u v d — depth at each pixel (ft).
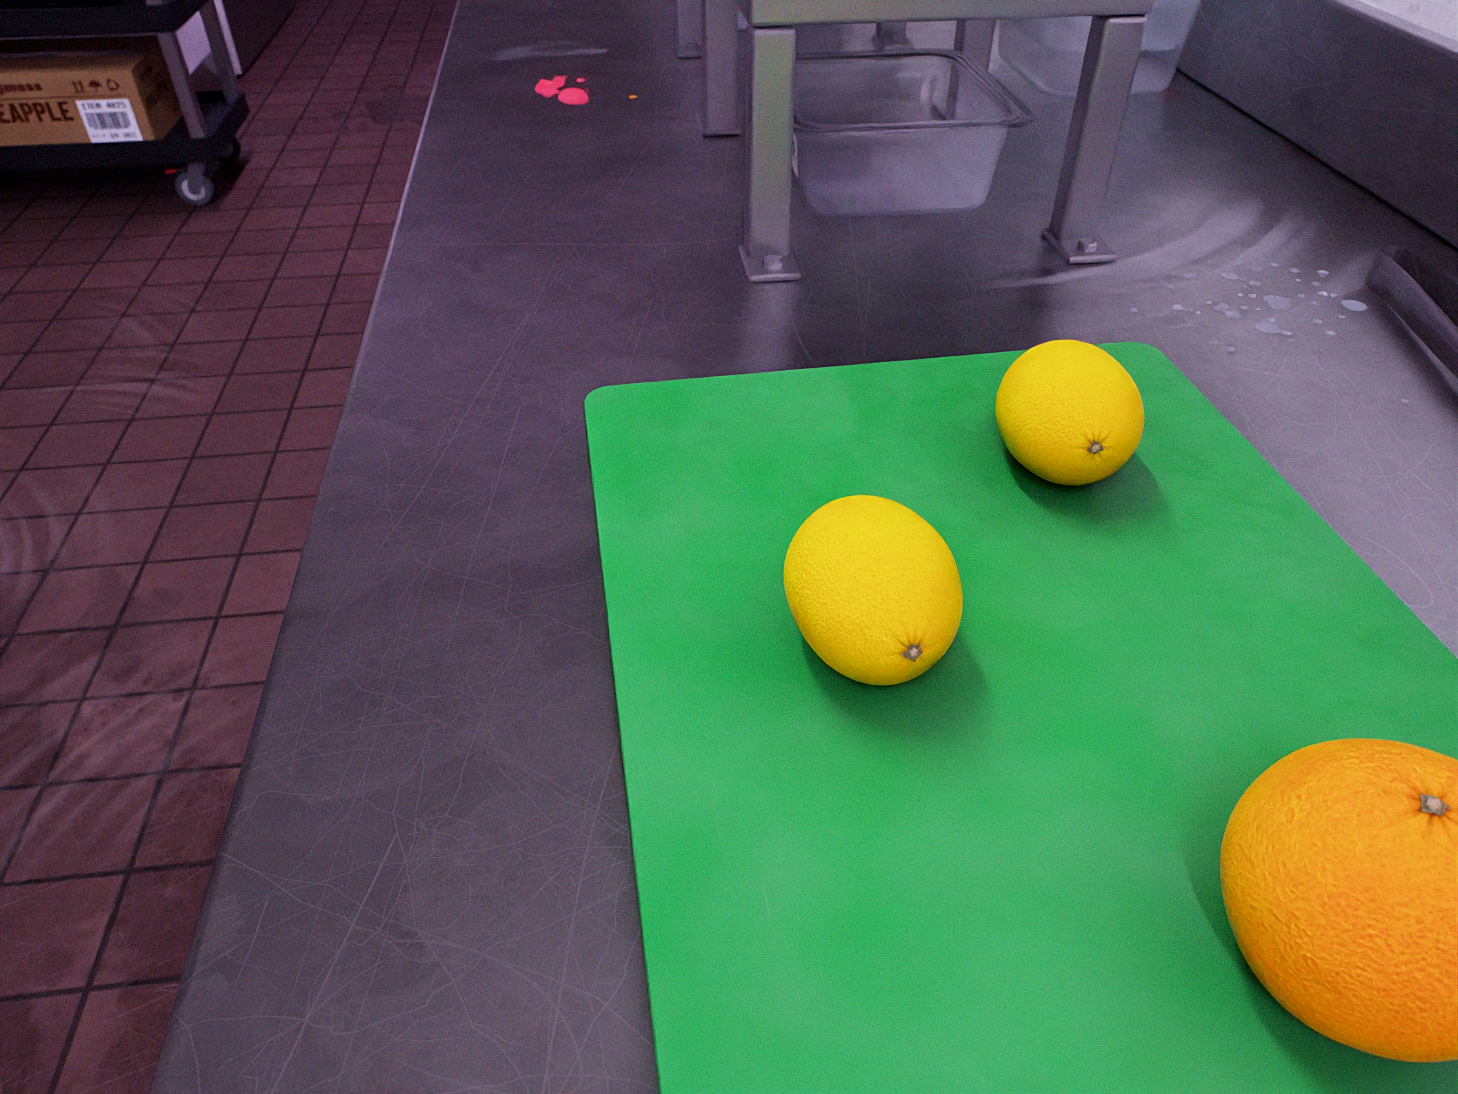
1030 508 1.444
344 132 11.441
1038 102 2.928
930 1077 0.860
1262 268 2.118
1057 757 1.113
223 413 7.126
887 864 1.013
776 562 1.356
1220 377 1.792
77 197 10.025
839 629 1.088
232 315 8.204
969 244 2.204
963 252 2.174
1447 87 2.170
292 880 1.045
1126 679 1.200
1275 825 0.836
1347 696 1.180
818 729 1.142
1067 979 0.925
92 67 9.126
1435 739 1.133
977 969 0.932
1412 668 1.214
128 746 4.925
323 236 9.347
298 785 1.134
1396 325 1.935
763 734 1.137
